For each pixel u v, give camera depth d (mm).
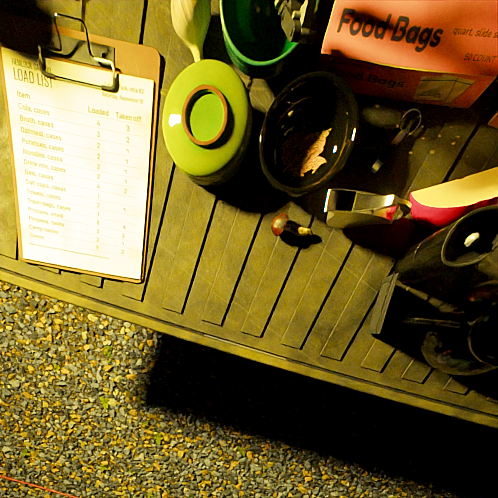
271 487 1807
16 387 1755
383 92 598
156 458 1826
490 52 537
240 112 580
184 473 1834
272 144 626
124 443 1813
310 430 1668
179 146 603
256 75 576
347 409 1601
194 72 572
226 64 571
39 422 1822
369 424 1616
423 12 531
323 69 578
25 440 1878
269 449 1729
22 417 1827
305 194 623
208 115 582
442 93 582
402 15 533
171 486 1878
